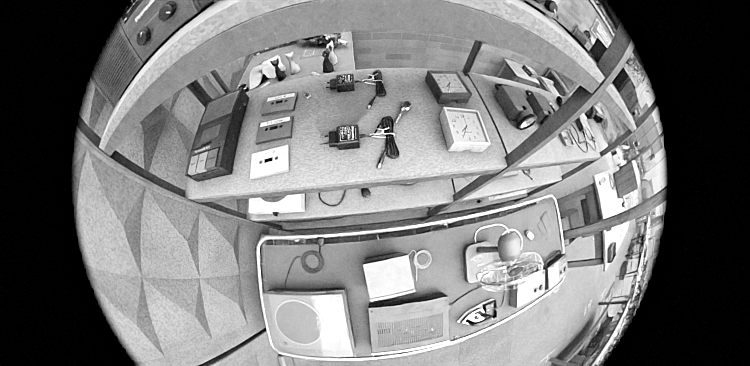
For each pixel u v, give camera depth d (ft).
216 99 1.344
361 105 1.453
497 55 4.527
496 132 1.381
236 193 1.203
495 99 1.530
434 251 2.582
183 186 1.541
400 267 1.807
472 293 2.312
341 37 2.746
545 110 1.318
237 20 0.219
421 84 1.552
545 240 2.508
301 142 1.338
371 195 2.417
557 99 1.609
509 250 1.632
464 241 2.617
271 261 2.517
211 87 2.002
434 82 1.406
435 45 4.517
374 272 1.792
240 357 1.505
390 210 2.407
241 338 1.796
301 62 2.484
